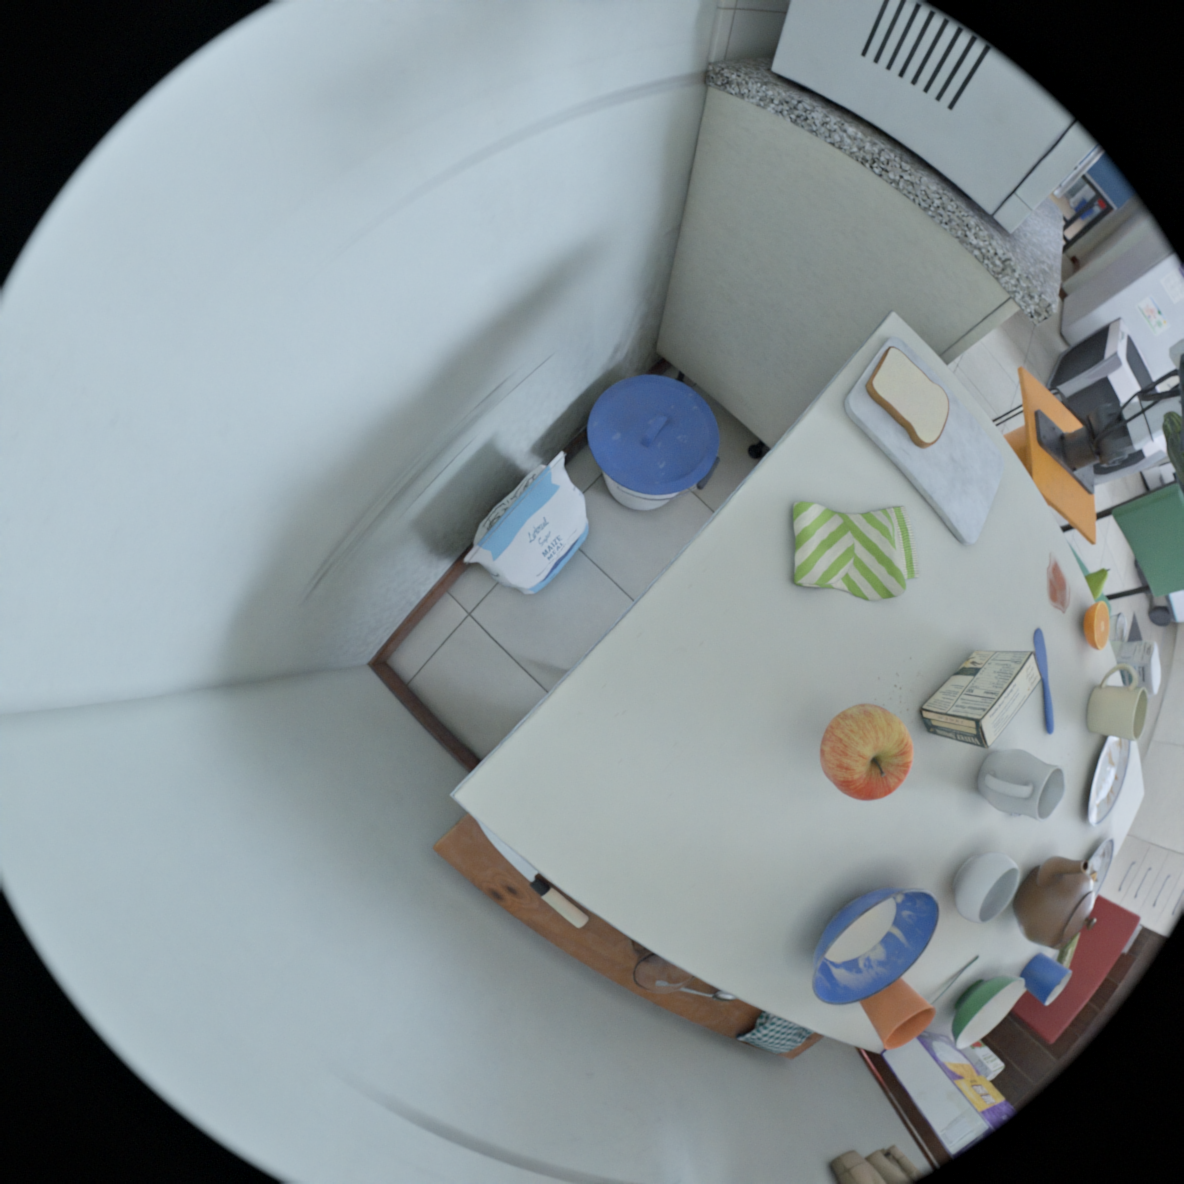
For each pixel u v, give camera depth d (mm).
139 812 238
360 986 305
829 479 362
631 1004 579
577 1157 201
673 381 866
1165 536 355
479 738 1077
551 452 1020
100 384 136
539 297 512
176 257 130
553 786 342
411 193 245
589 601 1105
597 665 350
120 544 228
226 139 91
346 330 321
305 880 382
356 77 114
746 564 356
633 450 855
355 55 96
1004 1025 390
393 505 635
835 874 331
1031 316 251
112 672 275
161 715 357
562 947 605
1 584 102
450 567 1038
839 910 321
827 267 457
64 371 100
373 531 638
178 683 403
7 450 77
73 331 91
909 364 350
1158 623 1009
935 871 327
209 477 294
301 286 242
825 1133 309
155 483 237
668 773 342
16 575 118
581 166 339
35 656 156
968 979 304
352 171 187
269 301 228
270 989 216
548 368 694
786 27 155
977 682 298
